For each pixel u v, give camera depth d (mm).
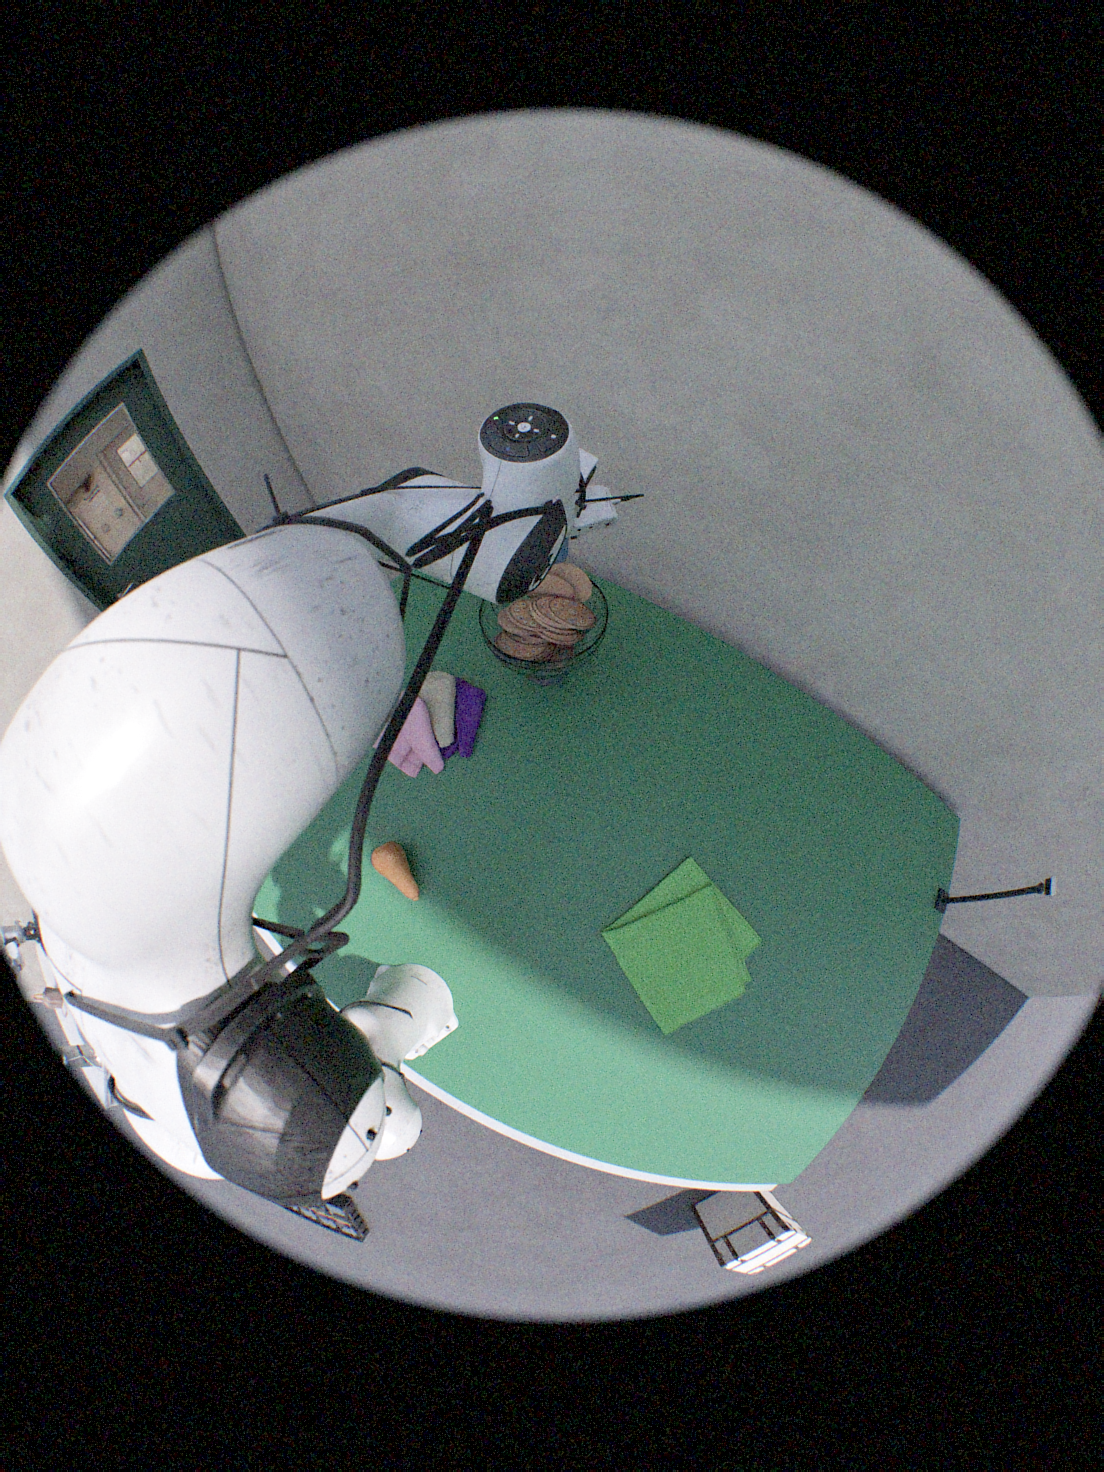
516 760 694
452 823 640
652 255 218
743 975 513
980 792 536
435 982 494
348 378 710
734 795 668
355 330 517
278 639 74
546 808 656
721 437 474
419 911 567
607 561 923
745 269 180
